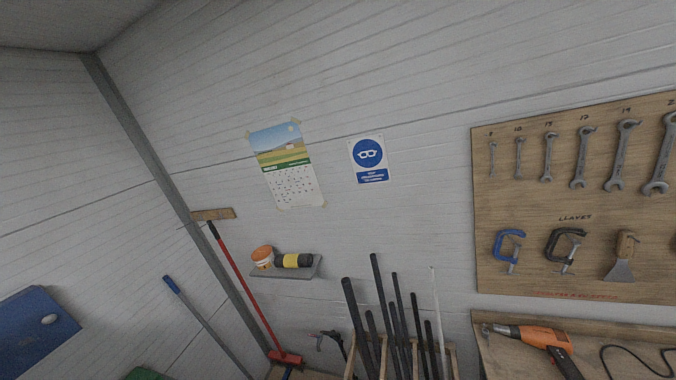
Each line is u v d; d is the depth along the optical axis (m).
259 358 1.731
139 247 1.105
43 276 0.821
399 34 0.633
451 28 0.592
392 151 0.788
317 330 1.472
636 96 0.536
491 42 0.580
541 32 0.544
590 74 0.549
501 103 0.631
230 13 0.752
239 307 1.617
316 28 0.692
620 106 0.542
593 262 0.721
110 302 0.981
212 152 1.060
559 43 0.542
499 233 0.756
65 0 0.678
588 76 0.552
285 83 0.800
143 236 1.127
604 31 0.512
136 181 1.130
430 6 0.586
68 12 0.730
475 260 0.876
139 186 1.139
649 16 0.482
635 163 0.580
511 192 0.705
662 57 0.502
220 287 1.496
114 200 1.039
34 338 0.747
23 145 0.818
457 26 0.587
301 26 0.702
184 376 1.219
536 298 0.867
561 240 0.722
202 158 1.100
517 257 0.794
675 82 0.512
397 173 0.818
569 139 0.601
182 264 1.287
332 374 1.678
